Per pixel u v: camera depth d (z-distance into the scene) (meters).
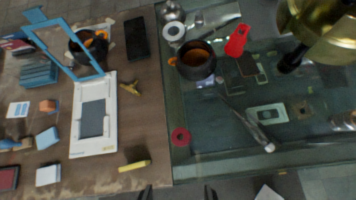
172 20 0.505
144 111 0.465
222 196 1.167
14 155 0.488
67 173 0.447
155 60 0.508
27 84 0.536
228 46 0.455
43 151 0.477
